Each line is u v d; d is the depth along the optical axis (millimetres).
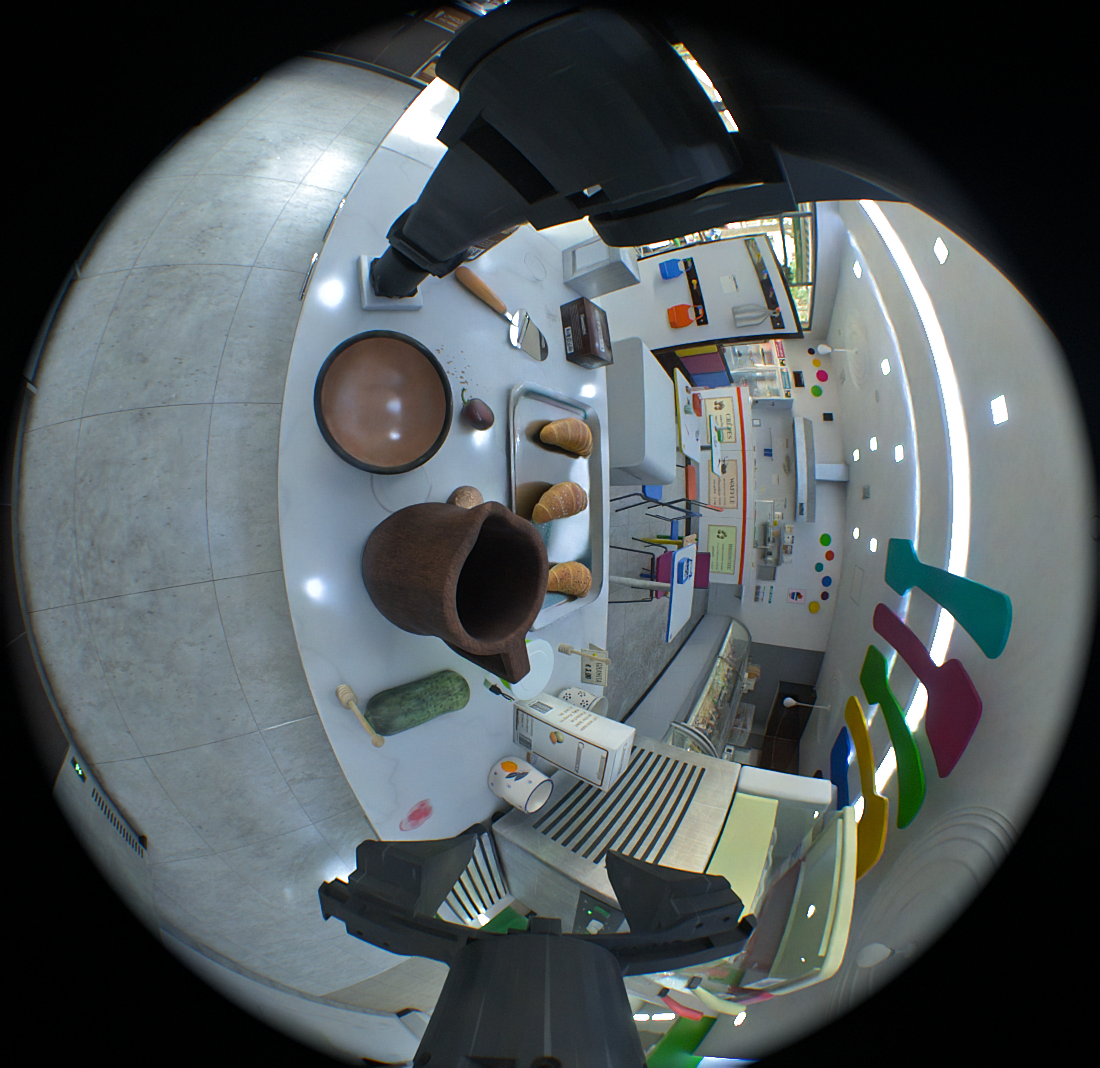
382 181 186
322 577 262
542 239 448
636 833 390
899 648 1662
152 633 425
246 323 565
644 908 70
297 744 838
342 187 568
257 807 613
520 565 276
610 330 1919
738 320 1319
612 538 2704
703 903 55
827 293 2623
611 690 3016
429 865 75
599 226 62
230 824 474
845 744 2244
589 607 669
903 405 1652
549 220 68
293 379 210
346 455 221
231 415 628
